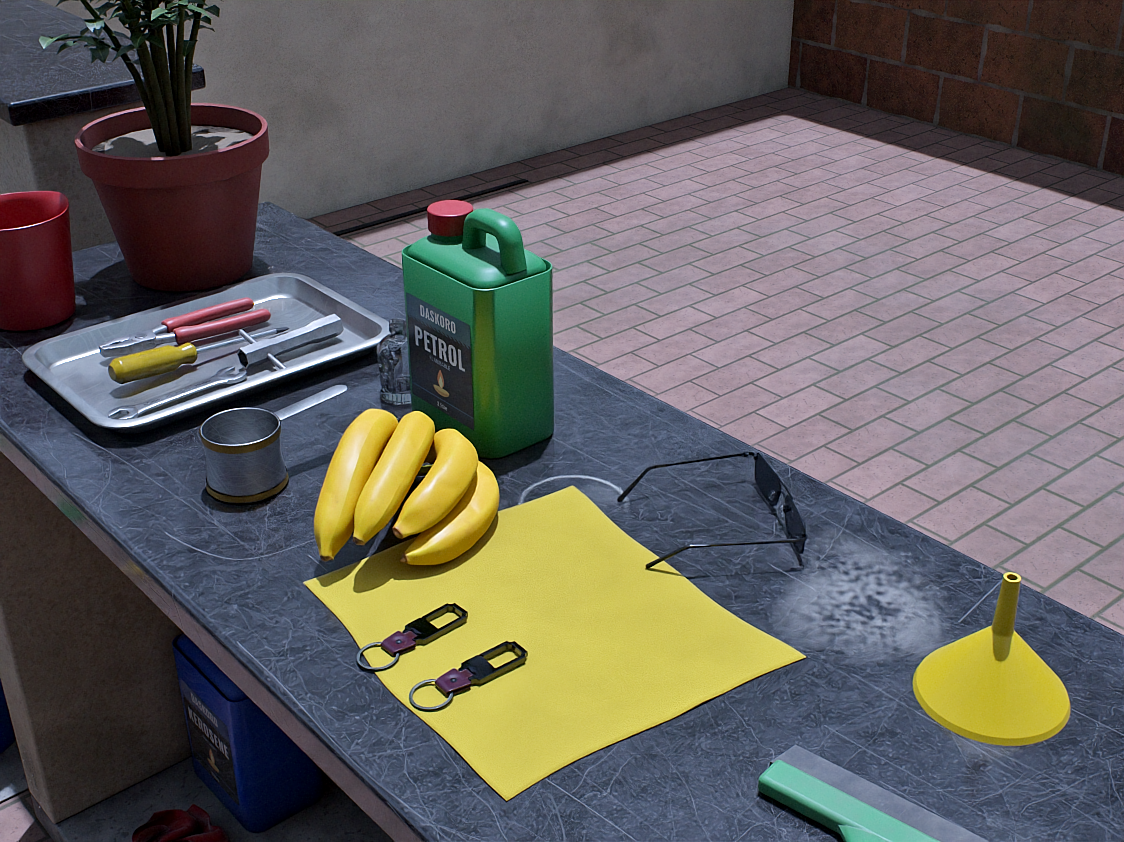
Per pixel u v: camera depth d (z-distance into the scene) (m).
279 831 1.924
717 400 3.132
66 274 1.548
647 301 3.611
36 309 1.533
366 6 4.016
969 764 0.937
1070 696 0.997
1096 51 4.368
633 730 0.966
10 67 1.803
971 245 3.940
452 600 1.101
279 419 1.242
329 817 1.947
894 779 0.925
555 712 0.984
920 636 1.059
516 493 1.242
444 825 0.891
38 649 1.812
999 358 3.311
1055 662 1.031
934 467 2.870
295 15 3.877
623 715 0.980
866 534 1.182
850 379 3.219
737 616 1.082
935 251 3.902
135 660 1.921
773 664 1.028
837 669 1.025
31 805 2.039
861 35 5.033
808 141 4.783
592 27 4.611
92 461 1.295
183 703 1.955
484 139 4.485
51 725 1.869
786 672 1.022
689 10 4.876
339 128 4.109
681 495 1.238
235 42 3.789
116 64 1.813
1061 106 4.521
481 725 0.972
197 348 1.462
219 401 1.380
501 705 0.991
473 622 1.076
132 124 1.686
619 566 1.140
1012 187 4.363
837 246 3.938
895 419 3.050
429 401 1.328
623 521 1.201
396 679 1.015
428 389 1.322
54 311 1.548
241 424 1.264
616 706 0.989
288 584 1.122
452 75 4.307
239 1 3.752
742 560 1.149
